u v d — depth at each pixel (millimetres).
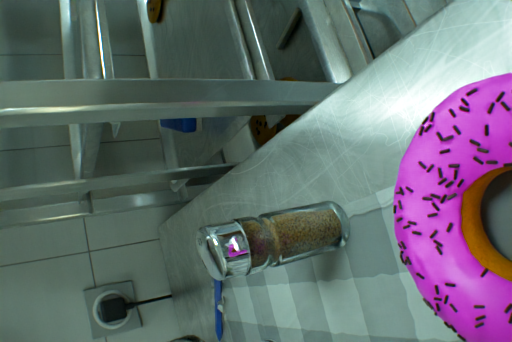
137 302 576
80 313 552
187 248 494
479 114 110
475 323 115
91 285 574
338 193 224
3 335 490
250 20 355
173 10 561
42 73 646
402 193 140
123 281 600
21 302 517
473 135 112
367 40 1155
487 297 113
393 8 545
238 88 287
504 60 130
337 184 224
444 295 126
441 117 124
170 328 609
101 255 597
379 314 201
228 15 364
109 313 544
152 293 616
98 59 290
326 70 403
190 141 549
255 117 654
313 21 411
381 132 190
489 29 133
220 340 428
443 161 123
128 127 694
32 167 589
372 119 194
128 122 697
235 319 379
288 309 285
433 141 126
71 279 563
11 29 642
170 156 610
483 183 123
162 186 688
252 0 638
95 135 327
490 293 113
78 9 281
